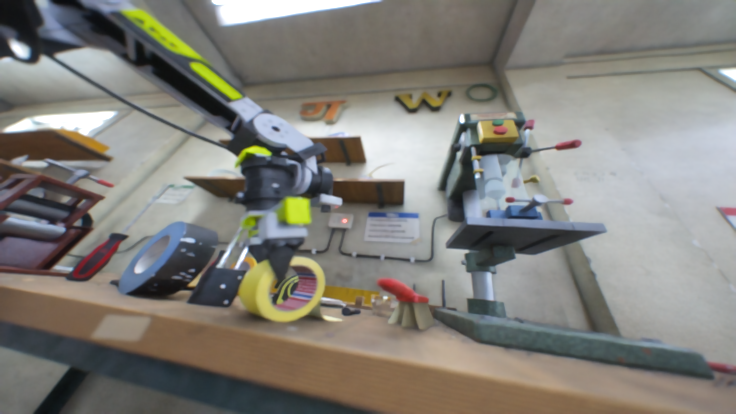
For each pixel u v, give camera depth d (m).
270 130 0.268
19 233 0.372
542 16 1.096
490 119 0.554
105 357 0.200
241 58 1.782
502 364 0.162
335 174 1.107
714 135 0.917
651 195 0.716
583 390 0.125
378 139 1.234
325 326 0.228
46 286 0.257
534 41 1.201
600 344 0.230
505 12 1.307
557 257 0.710
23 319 0.200
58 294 0.215
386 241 0.830
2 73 2.249
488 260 0.464
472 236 0.416
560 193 0.769
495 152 0.560
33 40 0.193
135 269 0.312
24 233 0.376
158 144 1.418
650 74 1.239
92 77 2.155
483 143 0.525
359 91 1.600
